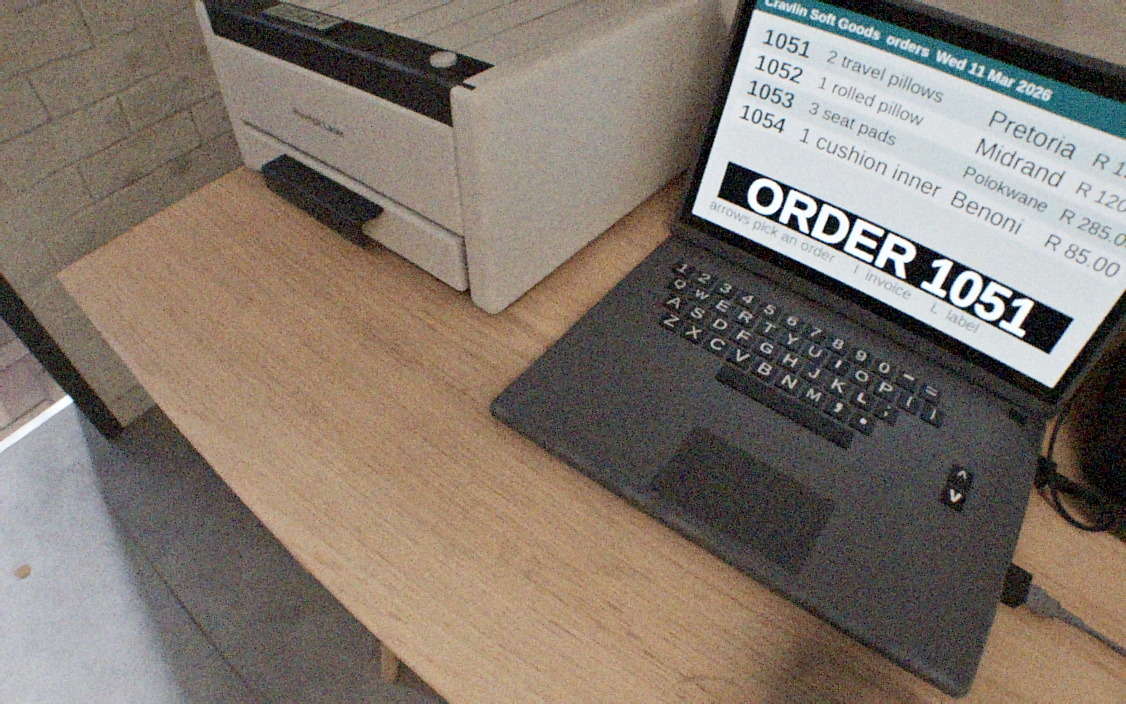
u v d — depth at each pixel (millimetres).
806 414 415
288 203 594
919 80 376
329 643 1026
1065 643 324
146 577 1082
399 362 464
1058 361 391
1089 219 348
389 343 476
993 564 342
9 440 1266
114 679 954
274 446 415
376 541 373
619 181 523
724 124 468
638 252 547
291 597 1077
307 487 395
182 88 1046
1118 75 311
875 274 448
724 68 450
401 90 387
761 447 399
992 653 323
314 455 411
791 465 391
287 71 458
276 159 535
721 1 496
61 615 1020
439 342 477
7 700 919
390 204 480
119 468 1235
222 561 1114
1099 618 333
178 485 1216
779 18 411
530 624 342
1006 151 362
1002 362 415
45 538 1119
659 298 486
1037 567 356
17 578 1060
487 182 394
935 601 329
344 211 482
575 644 335
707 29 503
